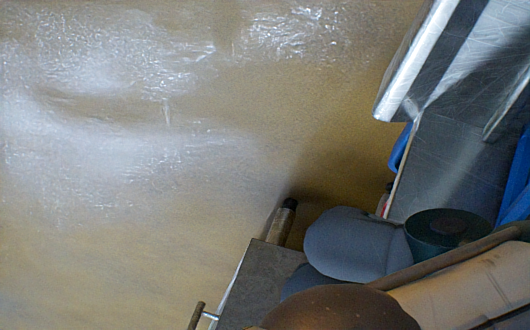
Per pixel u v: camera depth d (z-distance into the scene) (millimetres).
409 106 910
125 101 2615
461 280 172
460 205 878
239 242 3027
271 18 2262
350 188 2693
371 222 222
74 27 2432
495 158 905
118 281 3390
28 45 2524
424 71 869
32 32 2481
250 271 2630
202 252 3120
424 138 903
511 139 916
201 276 3238
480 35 830
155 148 2747
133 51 2454
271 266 2645
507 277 172
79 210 3088
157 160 2789
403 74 875
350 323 160
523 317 170
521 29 814
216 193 2851
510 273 173
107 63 2511
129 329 3661
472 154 903
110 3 2339
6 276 3551
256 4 2238
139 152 2779
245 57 2382
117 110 2652
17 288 3606
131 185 2915
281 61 2366
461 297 170
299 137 2572
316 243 223
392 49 2254
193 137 2671
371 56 2287
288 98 2464
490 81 869
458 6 801
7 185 3069
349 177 2657
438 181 885
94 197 3011
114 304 3530
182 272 3245
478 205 880
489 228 220
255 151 2659
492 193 888
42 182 3011
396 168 2207
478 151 905
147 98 2585
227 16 2288
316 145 2582
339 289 166
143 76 2520
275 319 165
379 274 221
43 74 2602
